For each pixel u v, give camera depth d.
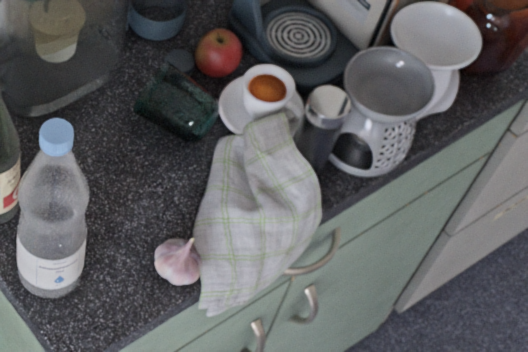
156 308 1.286
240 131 1.401
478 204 1.854
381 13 1.389
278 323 1.673
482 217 1.951
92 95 1.455
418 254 1.876
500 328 2.256
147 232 1.341
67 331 1.270
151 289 1.299
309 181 1.328
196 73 1.474
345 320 1.935
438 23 1.379
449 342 2.240
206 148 1.408
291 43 1.463
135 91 1.458
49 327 1.273
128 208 1.360
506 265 2.336
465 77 1.467
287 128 1.340
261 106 1.371
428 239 1.834
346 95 1.259
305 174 1.325
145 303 1.289
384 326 2.261
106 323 1.276
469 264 2.217
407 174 1.470
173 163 1.396
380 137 1.322
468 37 1.355
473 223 1.945
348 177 1.382
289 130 1.336
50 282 1.253
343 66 1.448
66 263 1.221
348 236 1.532
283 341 1.782
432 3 1.372
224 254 1.311
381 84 1.333
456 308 2.282
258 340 1.588
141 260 1.320
